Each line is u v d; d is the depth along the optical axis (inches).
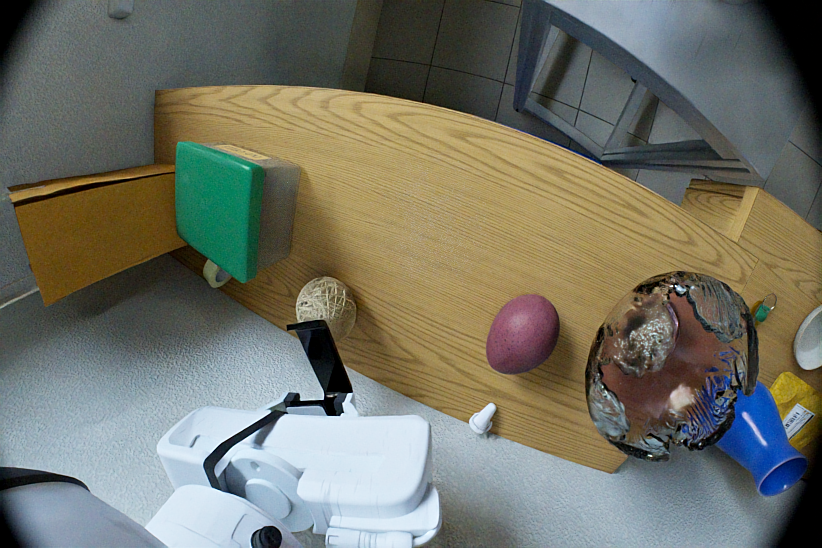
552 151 8.18
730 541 6.92
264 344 14.40
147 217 11.65
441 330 11.92
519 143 8.51
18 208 5.30
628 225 7.87
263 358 13.56
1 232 8.20
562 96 33.46
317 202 12.07
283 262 13.95
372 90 43.34
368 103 9.84
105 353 9.90
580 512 9.28
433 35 36.76
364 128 10.24
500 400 11.99
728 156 8.54
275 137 11.76
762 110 6.29
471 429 12.85
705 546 7.03
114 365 9.66
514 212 9.35
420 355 12.72
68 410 6.94
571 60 30.99
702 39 6.66
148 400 9.17
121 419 7.92
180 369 11.15
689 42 7.00
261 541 3.09
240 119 12.14
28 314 9.09
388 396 13.67
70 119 10.46
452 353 12.09
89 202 8.19
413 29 37.36
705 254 6.85
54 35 7.52
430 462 6.29
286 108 11.08
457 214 10.13
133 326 12.01
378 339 13.28
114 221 9.93
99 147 13.06
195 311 14.76
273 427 7.07
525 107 31.91
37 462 4.92
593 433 10.75
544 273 9.61
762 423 7.02
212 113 12.70
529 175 8.74
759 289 8.84
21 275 9.85
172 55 15.41
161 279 16.13
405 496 4.88
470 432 12.69
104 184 12.53
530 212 9.13
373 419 7.36
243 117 12.04
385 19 38.06
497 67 35.45
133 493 6.11
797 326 7.96
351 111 10.18
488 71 36.15
